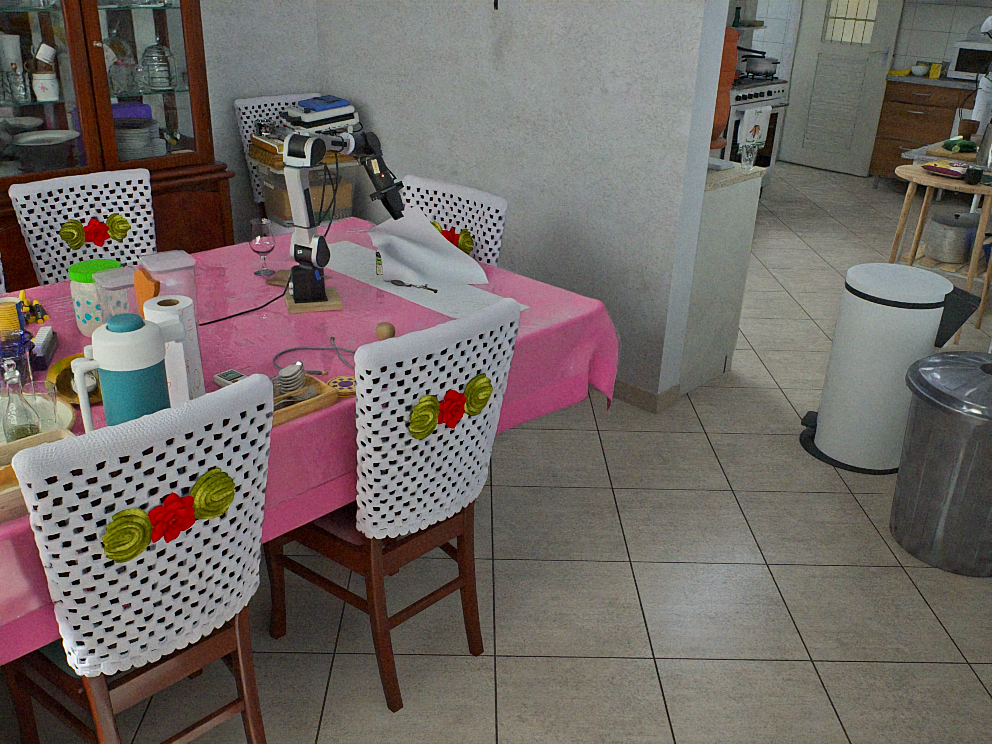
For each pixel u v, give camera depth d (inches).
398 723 85.87
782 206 270.57
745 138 251.28
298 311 97.07
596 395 150.91
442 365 74.31
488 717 86.90
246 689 75.61
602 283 145.78
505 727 85.85
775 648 96.91
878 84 298.12
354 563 83.55
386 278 106.37
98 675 63.31
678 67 125.49
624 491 124.23
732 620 100.77
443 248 106.44
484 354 77.85
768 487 126.39
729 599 104.05
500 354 79.77
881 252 230.85
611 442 136.56
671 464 131.24
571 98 139.69
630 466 130.35
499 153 153.39
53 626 64.13
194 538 63.19
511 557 109.91
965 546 107.63
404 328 94.29
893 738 86.18
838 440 131.27
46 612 63.40
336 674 91.37
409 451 75.49
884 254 229.35
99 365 63.97
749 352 169.49
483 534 114.03
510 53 145.58
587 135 139.56
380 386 70.77
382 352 69.91
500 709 87.87
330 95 170.17
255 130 167.57
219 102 167.93
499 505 120.10
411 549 85.13
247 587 70.72
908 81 275.14
